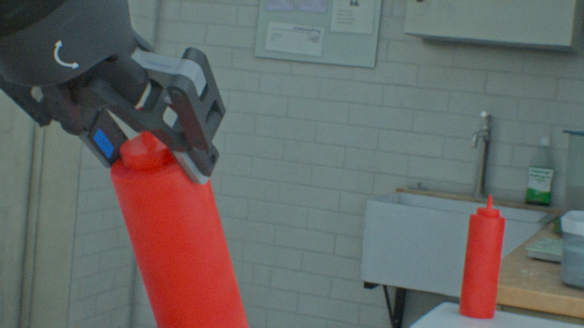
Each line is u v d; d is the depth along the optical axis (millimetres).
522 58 3257
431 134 3373
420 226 2926
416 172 3397
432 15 3088
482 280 1574
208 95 521
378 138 3438
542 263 1998
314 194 3529
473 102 3319
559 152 3229
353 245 3487
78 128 577
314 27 3487
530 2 2983
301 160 3540
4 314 3335
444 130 3357
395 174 3423
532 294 1697
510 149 3283
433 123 3369
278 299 3594
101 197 3504
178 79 496
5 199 3264
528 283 1763
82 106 555
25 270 3398
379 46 3422
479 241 1572
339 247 3505
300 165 3542
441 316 1572
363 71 3446
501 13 3014
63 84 528
